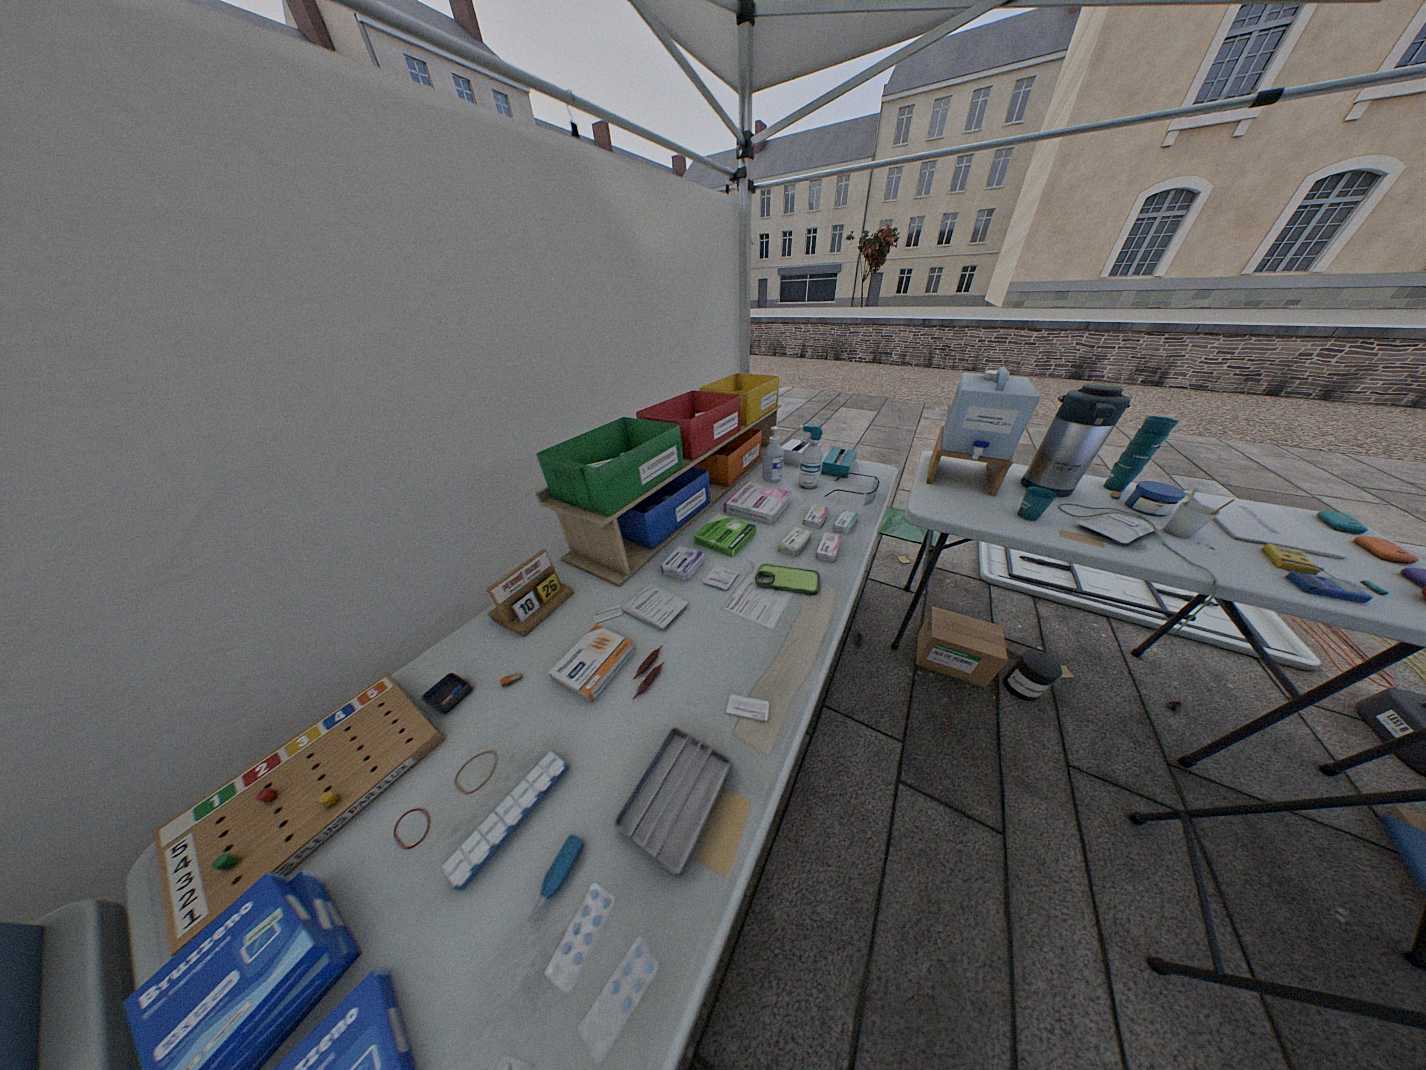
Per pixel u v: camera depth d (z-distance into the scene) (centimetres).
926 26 94.4
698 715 58.8
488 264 72.3
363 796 48.2
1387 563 80.6
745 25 107.2
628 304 107.1
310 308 53.3
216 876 41.0
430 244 63.5
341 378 58.5
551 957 36.8
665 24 90.5
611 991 34.5
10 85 32.5
